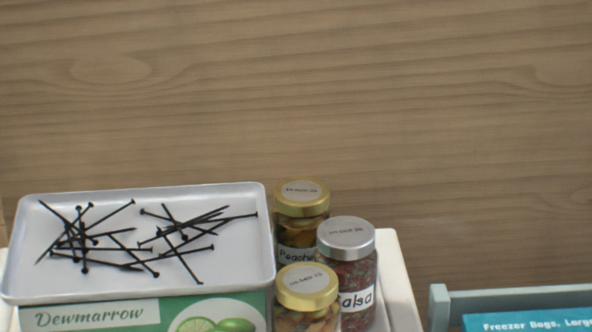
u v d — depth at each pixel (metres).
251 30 1.460
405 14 1.466
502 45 1.500
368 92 1.522
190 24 1.449
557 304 1.561
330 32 1.471
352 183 1.596
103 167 1.550
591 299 1.561
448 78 1.520
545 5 1.475
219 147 1.548
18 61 1.457
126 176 1.561
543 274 1.709
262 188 1.371
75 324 1.216
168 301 1.217
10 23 1.429
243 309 1.236
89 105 1.499
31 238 1.306
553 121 1.569
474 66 1.514
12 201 1.568
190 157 1.553
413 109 1.541
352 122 1.544
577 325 1.499
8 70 1.463
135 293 1.199
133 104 1.503
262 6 1.444
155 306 1.217
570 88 1.543
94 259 1.260
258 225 1.325
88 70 1.472
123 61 1.469
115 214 1.348
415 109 1.541
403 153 1.577
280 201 1.370
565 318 1.512
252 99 1.513
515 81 1.531
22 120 1.503
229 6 1.441
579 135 1.584
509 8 1.473
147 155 1.546
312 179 1.412
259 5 1.443
